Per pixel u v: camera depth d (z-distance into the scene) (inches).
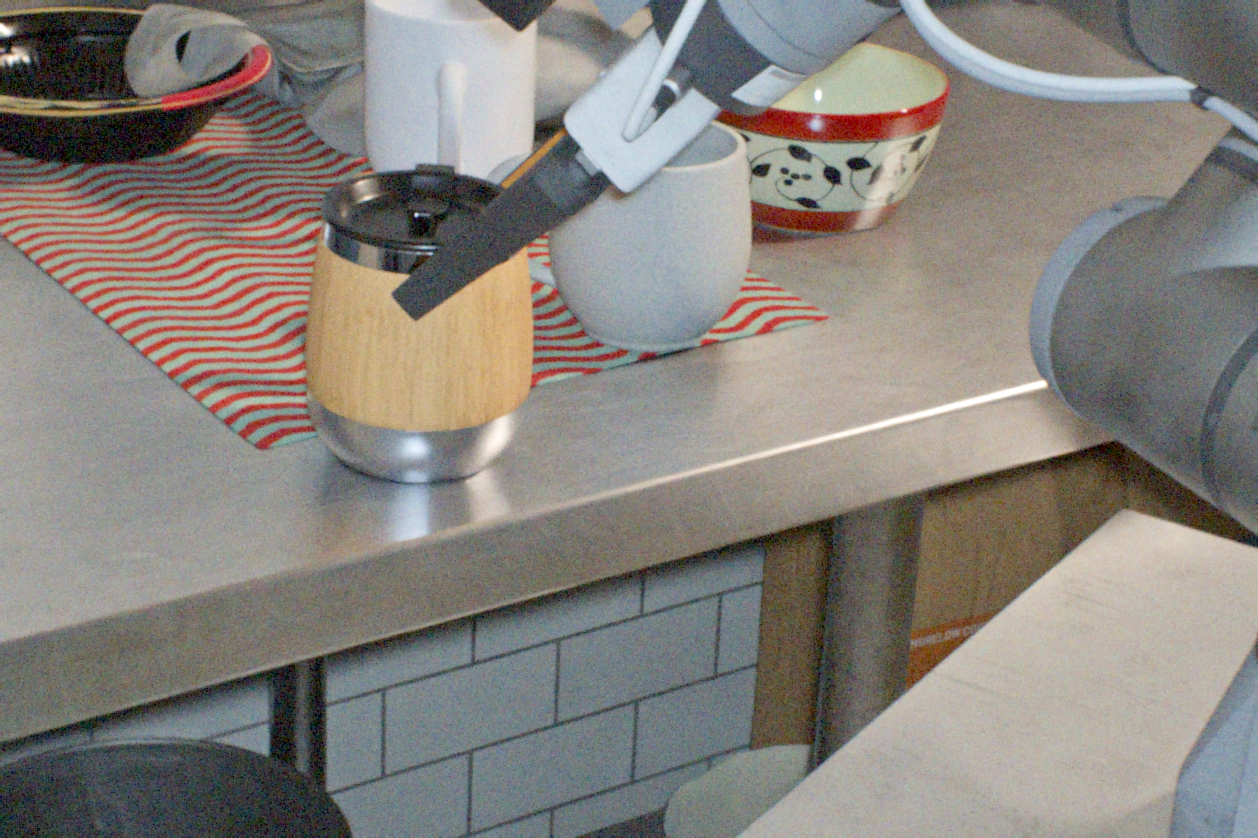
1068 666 42.51
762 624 78.58
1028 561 76.63
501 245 37.58
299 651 39.13
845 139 50.52
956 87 61.39
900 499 46.89
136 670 37.63
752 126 50.82
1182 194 38.68
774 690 78.56
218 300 47.61
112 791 65.85
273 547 39.19
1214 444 36.29
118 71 57.69
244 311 47.21
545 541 41.00
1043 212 53.93
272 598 38.49
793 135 50.54
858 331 47.76
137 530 39.49
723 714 84.23
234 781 65.64
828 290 49.50
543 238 51.07
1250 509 36.03
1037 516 76.48
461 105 49.31
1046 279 39.59
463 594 40.48
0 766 69.73
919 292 49.62
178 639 37.83
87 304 47.17
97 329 46.28
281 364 45.17
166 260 49.25
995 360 46.83
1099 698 41.63
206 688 72.52
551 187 36.07
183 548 39.03
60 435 42.33
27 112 51.58
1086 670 42.42
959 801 38.75
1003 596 76.71
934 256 51.37
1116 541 46.62
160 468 41.41
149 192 52.51
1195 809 37.23
